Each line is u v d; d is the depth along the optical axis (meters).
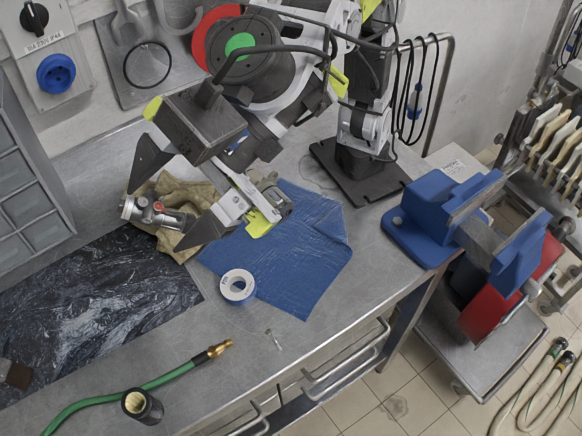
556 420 1.155
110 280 0.604
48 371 0.502
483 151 2.100
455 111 1.601
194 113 0.224
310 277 0.602
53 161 0.710
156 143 0.352
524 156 1.305
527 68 1.769
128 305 0.576
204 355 0.514
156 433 0.457
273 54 0.253
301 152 0.780
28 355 0.516
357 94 0.587
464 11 1.173
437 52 1.039
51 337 0.538
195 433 0.556
